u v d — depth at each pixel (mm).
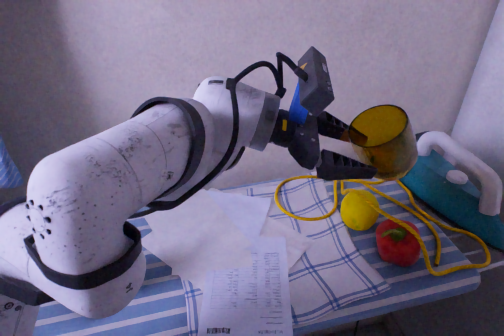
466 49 815
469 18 771
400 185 838
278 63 438
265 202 780
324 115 519
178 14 641
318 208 771
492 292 897
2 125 688
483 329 946
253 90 446
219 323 559
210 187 888
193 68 704
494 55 793
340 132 516
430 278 623
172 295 605
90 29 624
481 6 760
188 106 358
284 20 688
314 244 689
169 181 341
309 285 615
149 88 708
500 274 864
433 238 697
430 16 748
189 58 691
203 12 648
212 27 666
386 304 586
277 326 555
